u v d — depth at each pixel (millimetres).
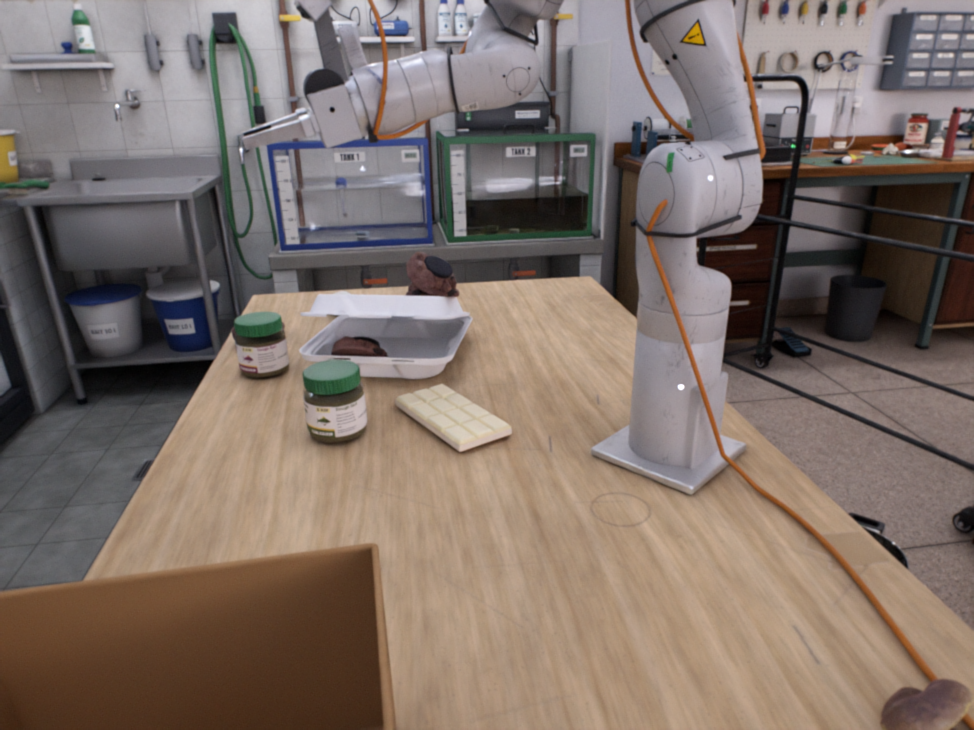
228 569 386
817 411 2786
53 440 2654
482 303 1331
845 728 451
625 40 3212
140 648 394
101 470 2440
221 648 405
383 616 346
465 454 794
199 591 387
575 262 3074
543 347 1107
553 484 732
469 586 586
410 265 1025
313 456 795
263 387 979
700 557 616
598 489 721
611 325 1200
